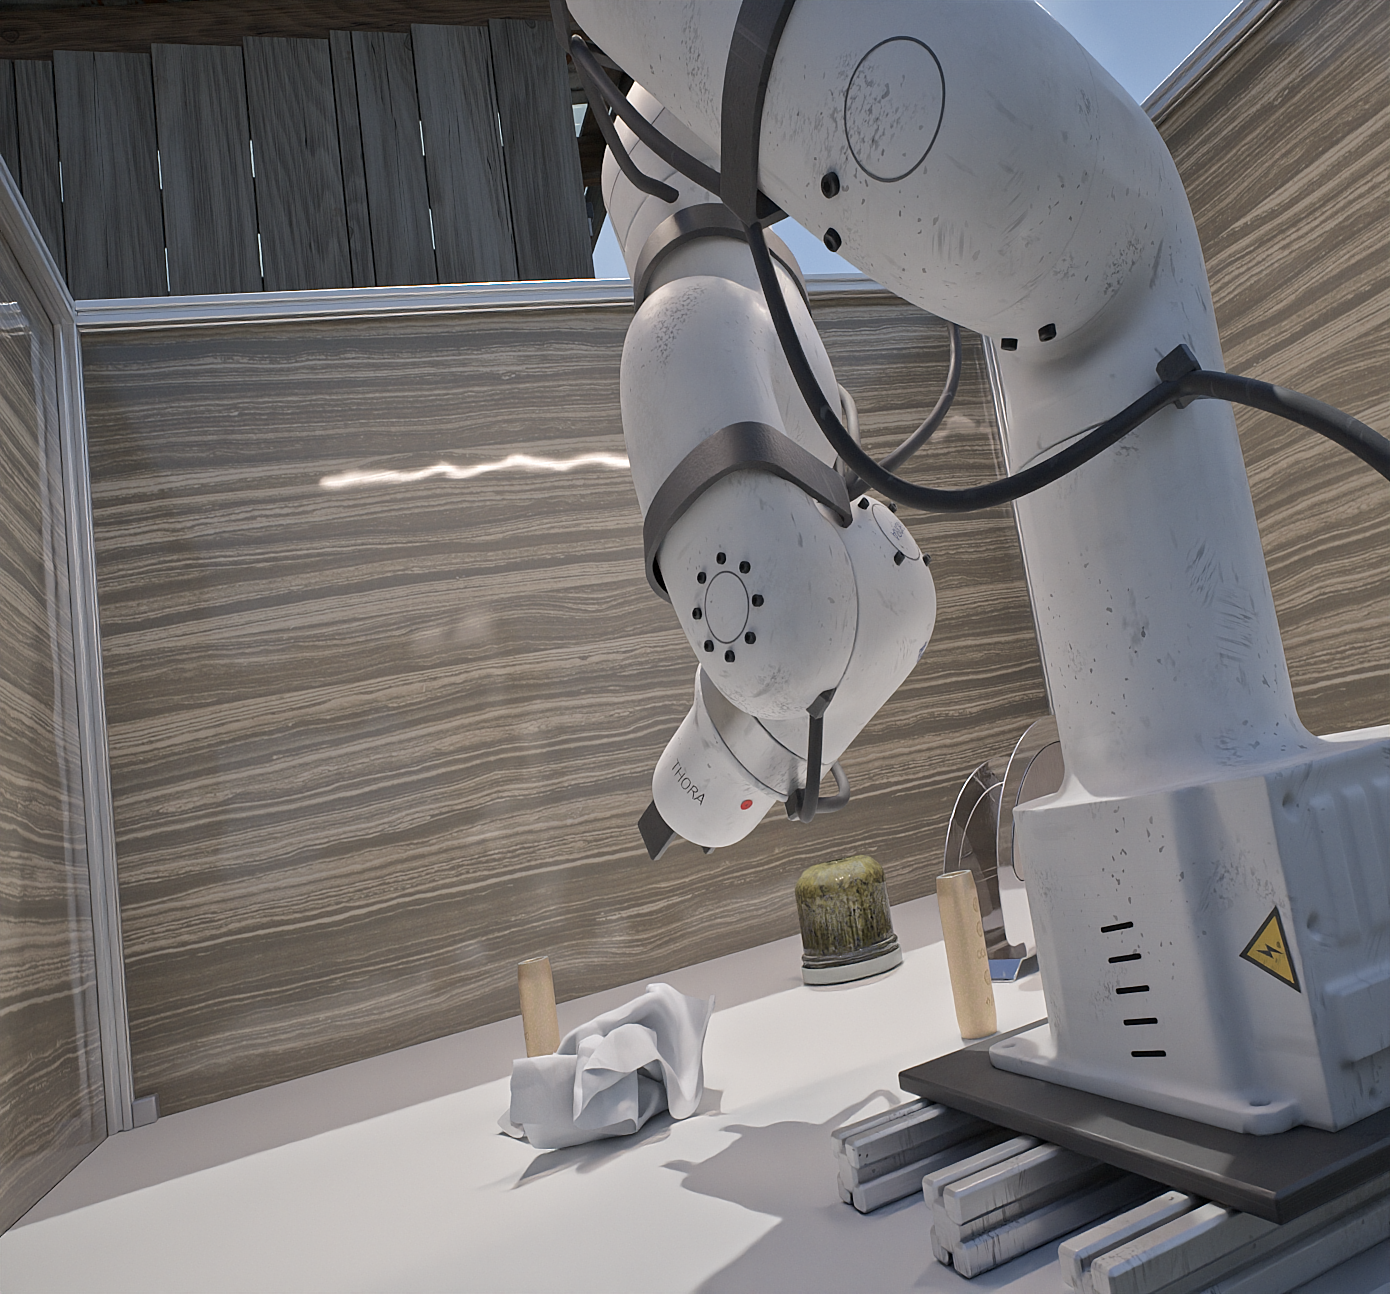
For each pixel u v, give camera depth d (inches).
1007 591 49.57
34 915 28.04
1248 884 10.61
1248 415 37.71
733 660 15.64
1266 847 10.35
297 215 83.65
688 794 18.90
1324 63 33.55
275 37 85.39
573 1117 18.78
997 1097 13.28
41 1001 27.90
